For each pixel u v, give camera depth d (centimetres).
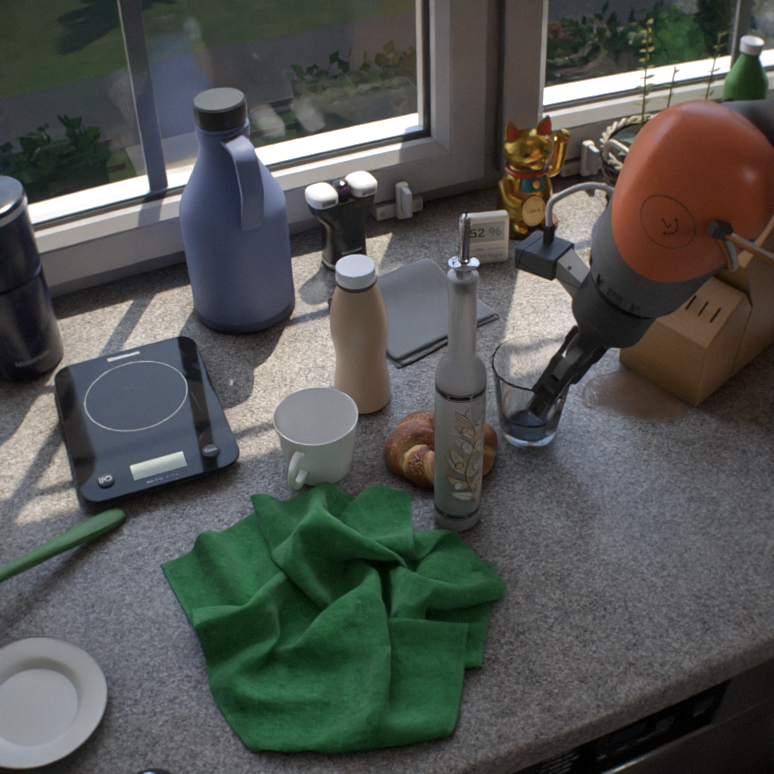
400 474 109.7
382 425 116.5
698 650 93.0
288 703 89.8
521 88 141.4
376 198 143.9
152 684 92.7
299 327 129.7
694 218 81.1
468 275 87.1
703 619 95.6
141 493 109.2
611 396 118.5
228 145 113.5
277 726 88.8
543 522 105.4
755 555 100.8
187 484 110.9
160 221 133.7
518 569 101.1
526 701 90.2
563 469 110.6
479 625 95.9
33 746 87.0
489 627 96.2
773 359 122.4
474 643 94.7
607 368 122.2
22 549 104.8
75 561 103.5
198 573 101.7
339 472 109.5
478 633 95.4
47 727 88.7
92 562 103.4
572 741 89.3
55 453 114.9
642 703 90.1
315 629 93.9
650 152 81.2
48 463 113.8
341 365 114.6
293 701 90.0
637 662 92.5
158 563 103.1
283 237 124.4
